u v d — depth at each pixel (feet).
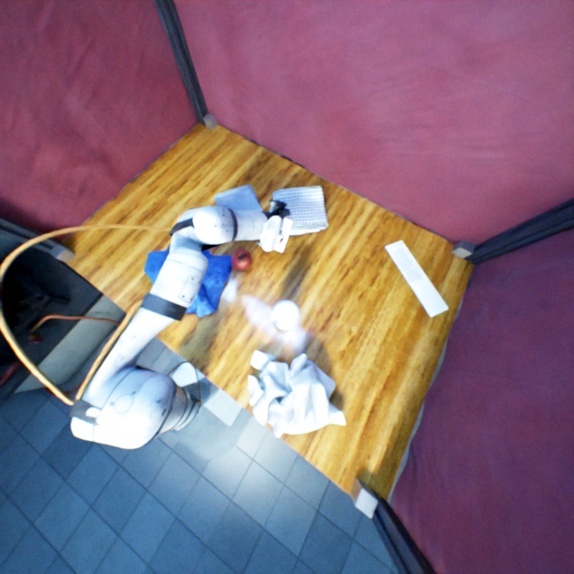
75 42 1.586
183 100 2.512
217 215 1.153
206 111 2.702
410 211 2.213
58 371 3.557
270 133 2.448
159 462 3.453
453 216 1.985
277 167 2.572
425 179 1.860
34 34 1.420
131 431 0.812
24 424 3.636
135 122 2.209
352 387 1.744
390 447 1.604
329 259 2.146
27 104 1.548
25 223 1.895
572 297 1.195
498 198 1.654
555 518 0.817
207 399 2.462
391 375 1.775
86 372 3.918
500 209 1.702
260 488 3.339
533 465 0.950
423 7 1.127
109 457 3.476
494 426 1.162
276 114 2.202
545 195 1.463
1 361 2.957
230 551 3.092
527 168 1.412
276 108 2.144
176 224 1.193
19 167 1.684
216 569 3.027
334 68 1.577
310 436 1.628
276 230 1.578
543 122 1.202
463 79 1.253
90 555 3.077
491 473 1.075
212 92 2.453
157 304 0.993
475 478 1.119
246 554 3.081
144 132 2.337
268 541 3.128
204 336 1.885
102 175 2.203
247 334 1.891
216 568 3.031
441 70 1.279
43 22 1.423
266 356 1.776
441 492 1.241
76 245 2.201
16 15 1.330
